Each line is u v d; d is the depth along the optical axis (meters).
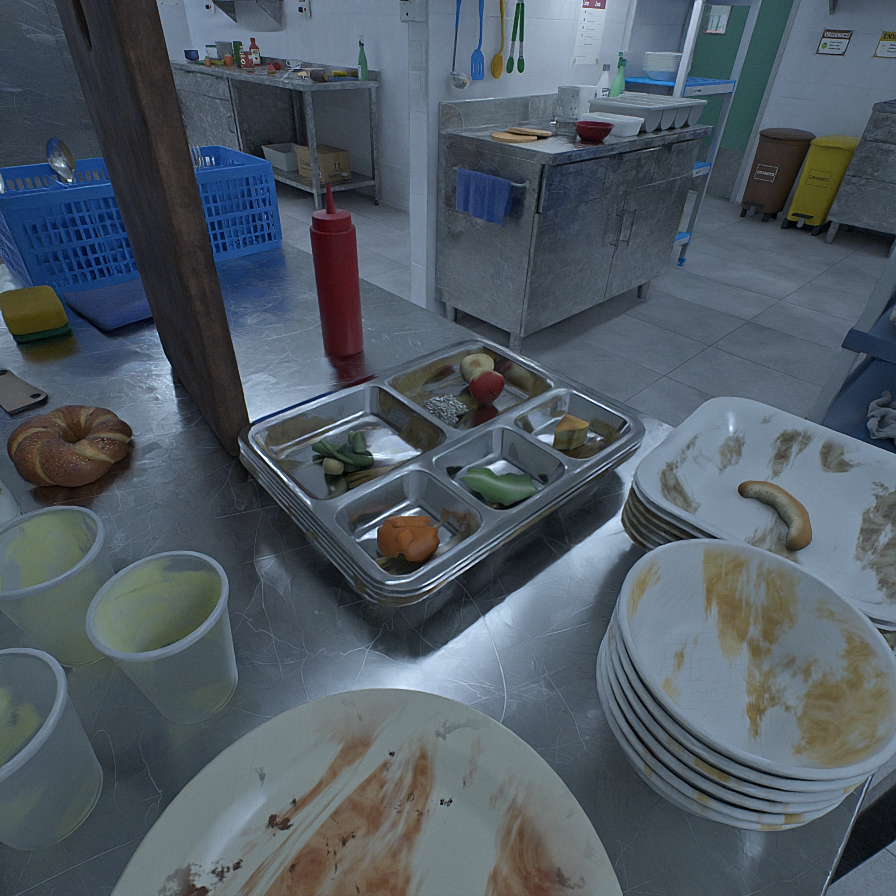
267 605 0.430
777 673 0.319
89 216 0.854
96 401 0.644
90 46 0.443
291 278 0.962
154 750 0.343
